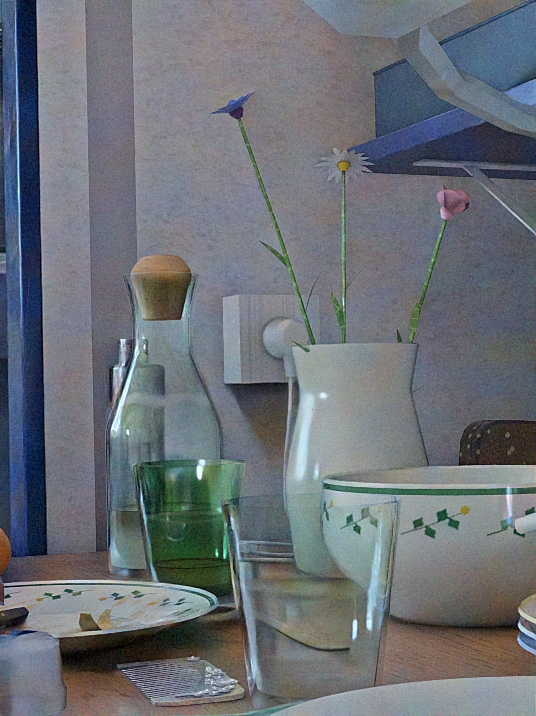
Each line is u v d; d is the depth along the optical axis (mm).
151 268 1094
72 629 818
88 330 1282
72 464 1273
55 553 1264
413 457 1054
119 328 1294
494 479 973
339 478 926
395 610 850
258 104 1355
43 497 1261
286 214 1363
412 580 813
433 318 1424
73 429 1274
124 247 1298
